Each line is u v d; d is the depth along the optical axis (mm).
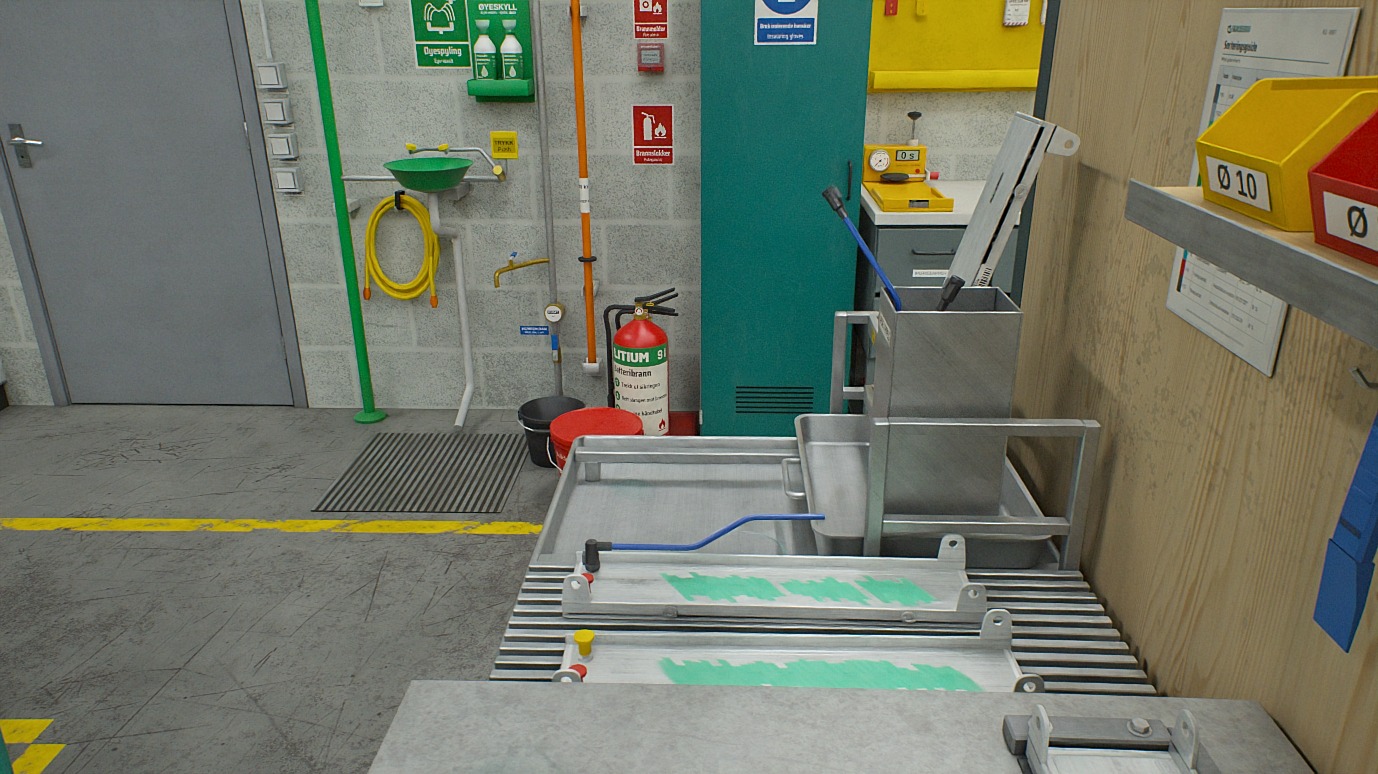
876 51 3324
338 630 2507
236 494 3210
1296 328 853
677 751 823
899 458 1273
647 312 3412
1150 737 813
